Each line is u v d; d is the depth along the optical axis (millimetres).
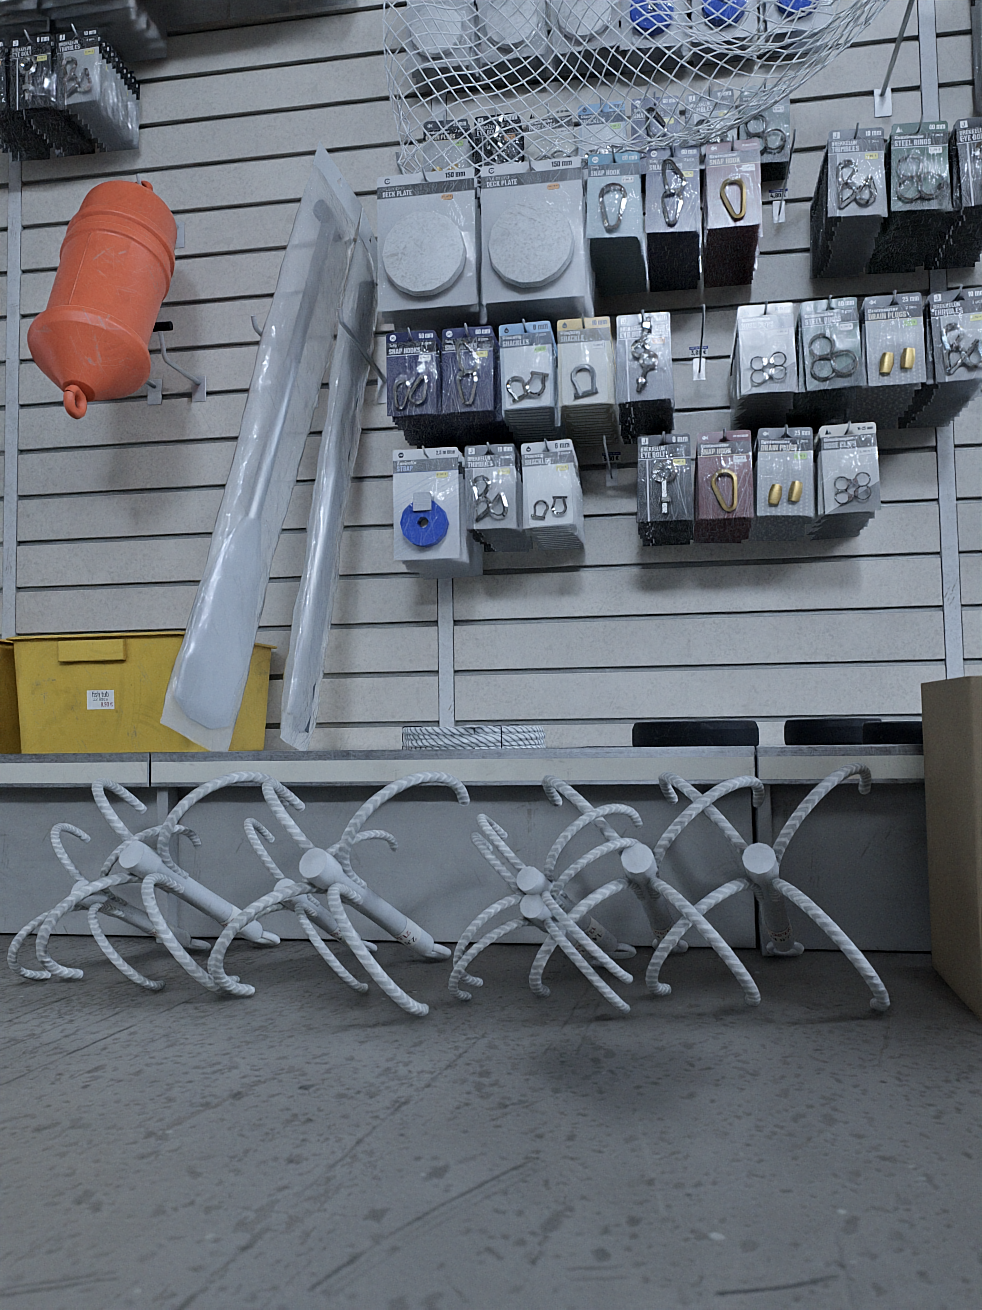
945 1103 982
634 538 2089
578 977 1479
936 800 1446
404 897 1725
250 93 2283
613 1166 855
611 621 2087
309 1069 1105
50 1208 796
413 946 1515
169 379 2274
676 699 2056
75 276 1890
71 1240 746
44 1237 751
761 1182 822
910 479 2009
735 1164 856
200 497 2245
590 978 1226
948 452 1999
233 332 2256
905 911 1597
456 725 2137
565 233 1854
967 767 1267
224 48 2300
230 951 1681
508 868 1700
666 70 2135
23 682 1832
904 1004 1317
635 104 1894
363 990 1379
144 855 1420
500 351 1872
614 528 2096
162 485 2261
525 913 1293
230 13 2272
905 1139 901
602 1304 655
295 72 2269
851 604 2013
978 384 1769
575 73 1953
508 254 1864
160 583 2261
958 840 1324
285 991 1426
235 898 1772
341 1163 869
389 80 2016
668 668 2074
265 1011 1329
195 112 2302
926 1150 878
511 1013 1304
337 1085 1055
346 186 2169
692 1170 846
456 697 2128
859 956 1198
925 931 1591
